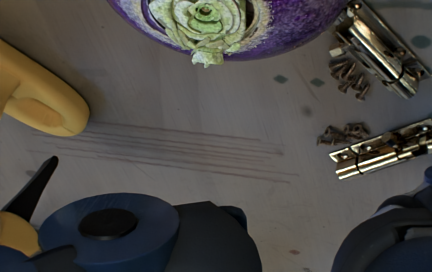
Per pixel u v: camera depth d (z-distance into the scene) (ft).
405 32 1.376
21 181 1.964
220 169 1.776
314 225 1.877
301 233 1.913
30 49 1.586
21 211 1.548
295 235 1.924
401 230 0.522
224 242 0.452
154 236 0.445
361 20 1.366
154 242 0.440
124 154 1.798
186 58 1.527
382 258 0.508
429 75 1.436
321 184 1.752
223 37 1.073
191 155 1.756
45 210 2.048
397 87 1.429
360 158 1.633
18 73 1.581
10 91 1.574
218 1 1.027
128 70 1.582
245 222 0.494
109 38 1.522
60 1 1.469
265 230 1.930
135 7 1.083
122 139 1.757
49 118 1.696
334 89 1.518
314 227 1.884
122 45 1.531
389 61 1.398
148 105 1.653
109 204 0.477
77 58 1.582
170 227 0.451
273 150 1.692
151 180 1.856
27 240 1.511
